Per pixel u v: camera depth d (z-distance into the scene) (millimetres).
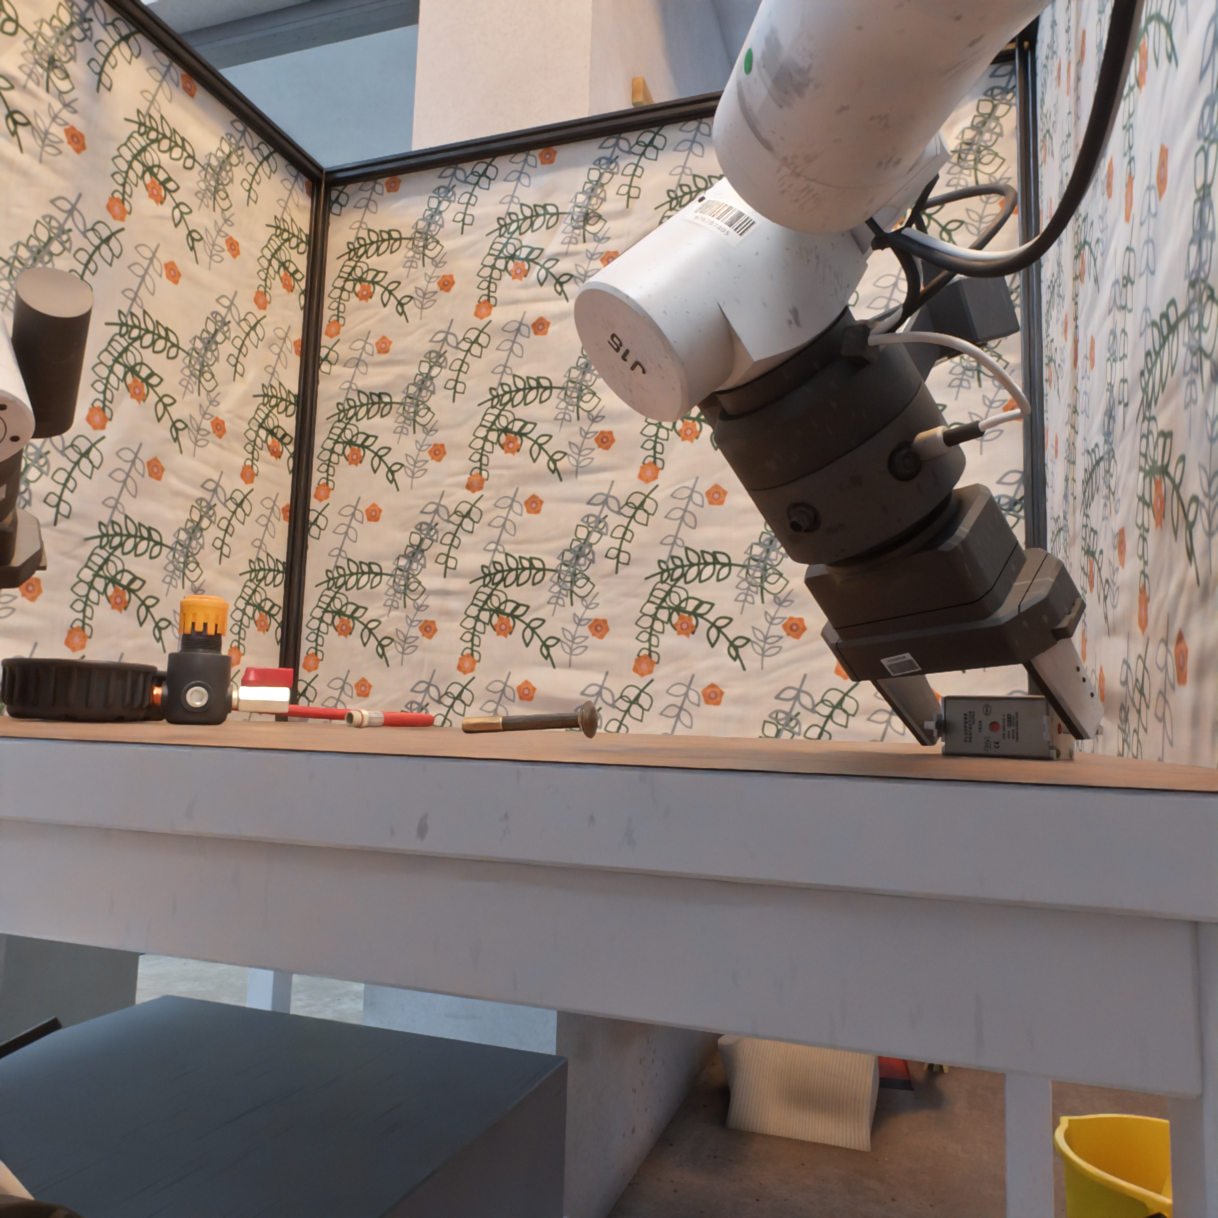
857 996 230
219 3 1761
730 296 362
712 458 1127
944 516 411
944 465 396
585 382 1194
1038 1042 216
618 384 403
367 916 277
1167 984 209
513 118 1485
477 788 259
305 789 277
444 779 262
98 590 1005
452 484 1241
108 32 1024
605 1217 1482
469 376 1252
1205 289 384
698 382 369
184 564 1119
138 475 1056
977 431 368
